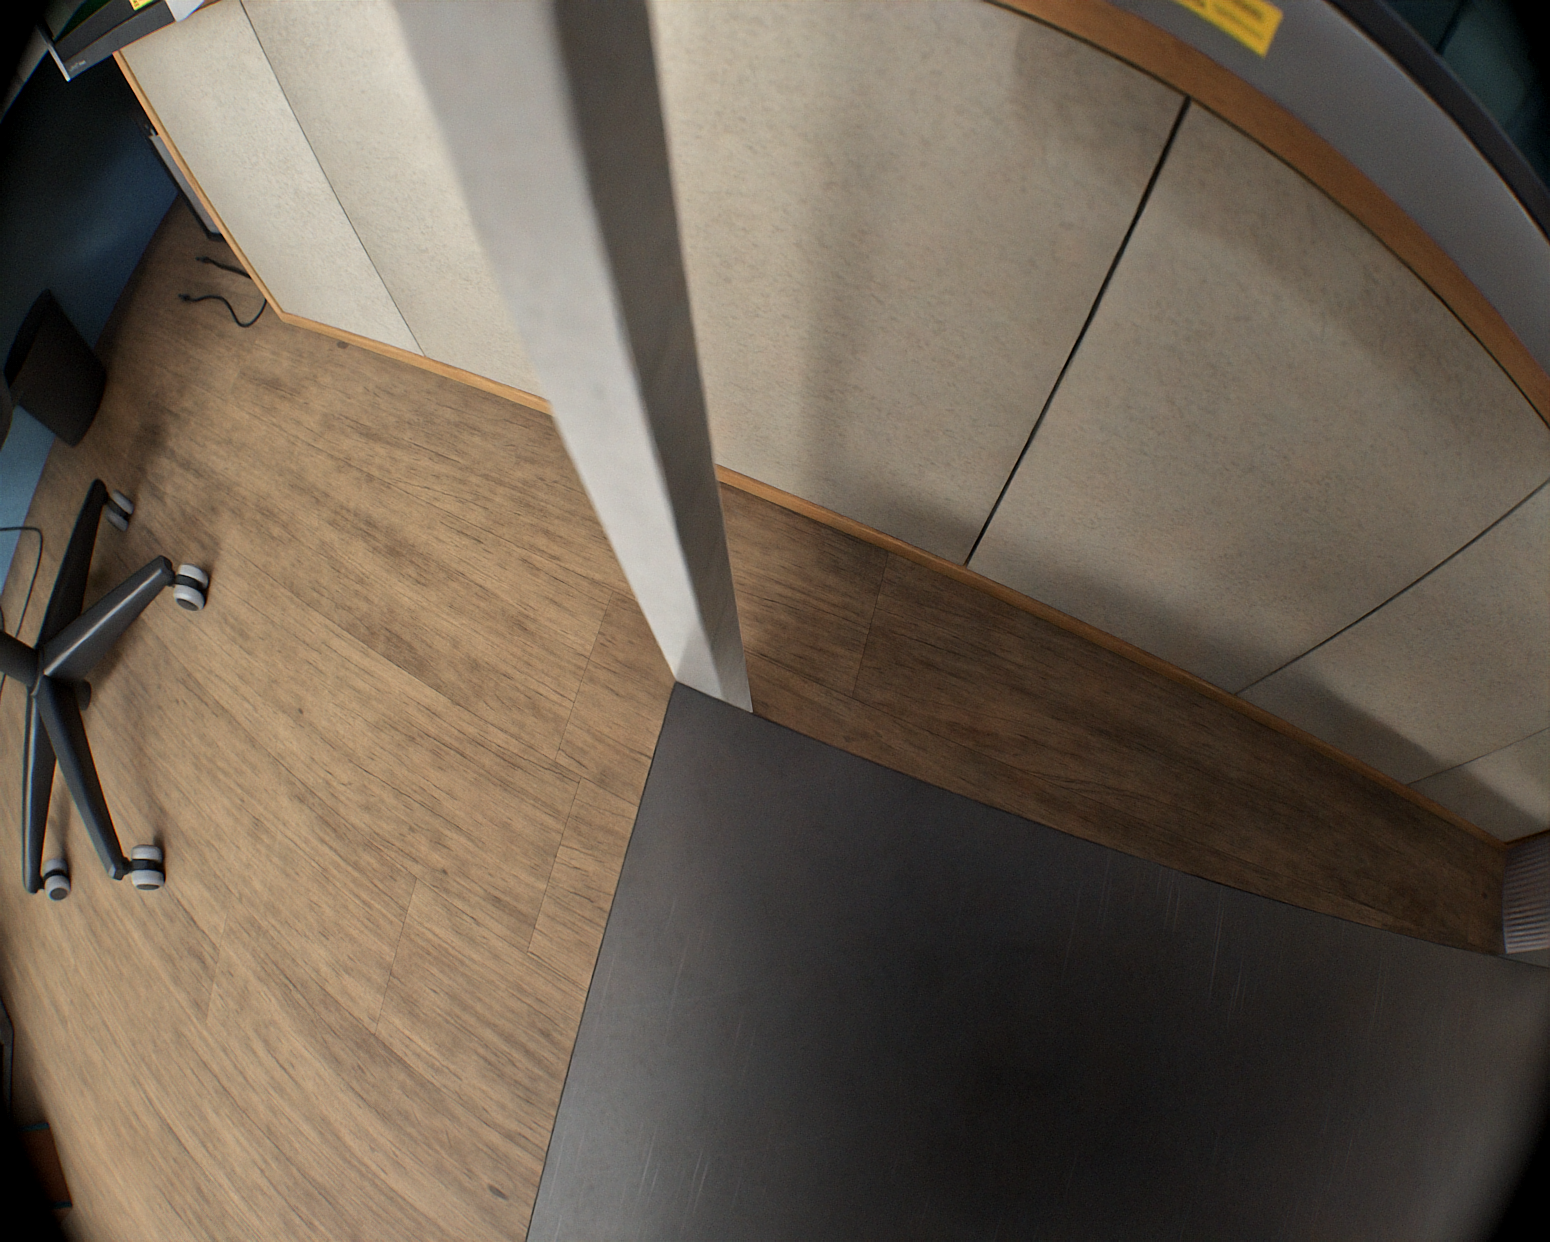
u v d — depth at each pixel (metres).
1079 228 0.360
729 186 0.448
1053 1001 0.441
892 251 0.442
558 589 0.783
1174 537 0.548
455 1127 0.600
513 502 0.816
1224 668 0.680
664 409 0.222
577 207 0.138
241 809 0.692
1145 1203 0.387
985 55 0.299
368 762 0.718
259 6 0.367
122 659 0.747
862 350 0.540
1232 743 0.725
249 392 0.887
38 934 0.585
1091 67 0.275
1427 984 0.409
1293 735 0.714
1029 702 0.745
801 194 0.431
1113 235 0.351
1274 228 0.284
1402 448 0.328
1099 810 0.708
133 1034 0.573
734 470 0.795
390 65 0.420
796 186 0.427
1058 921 0.459
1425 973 0.413
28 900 0.599
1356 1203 0.352
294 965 0.639
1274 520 0.462
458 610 0.775
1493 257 0.155
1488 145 0.126
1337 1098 0.391
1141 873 0.466
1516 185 0.125
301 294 0.826
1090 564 0.645
